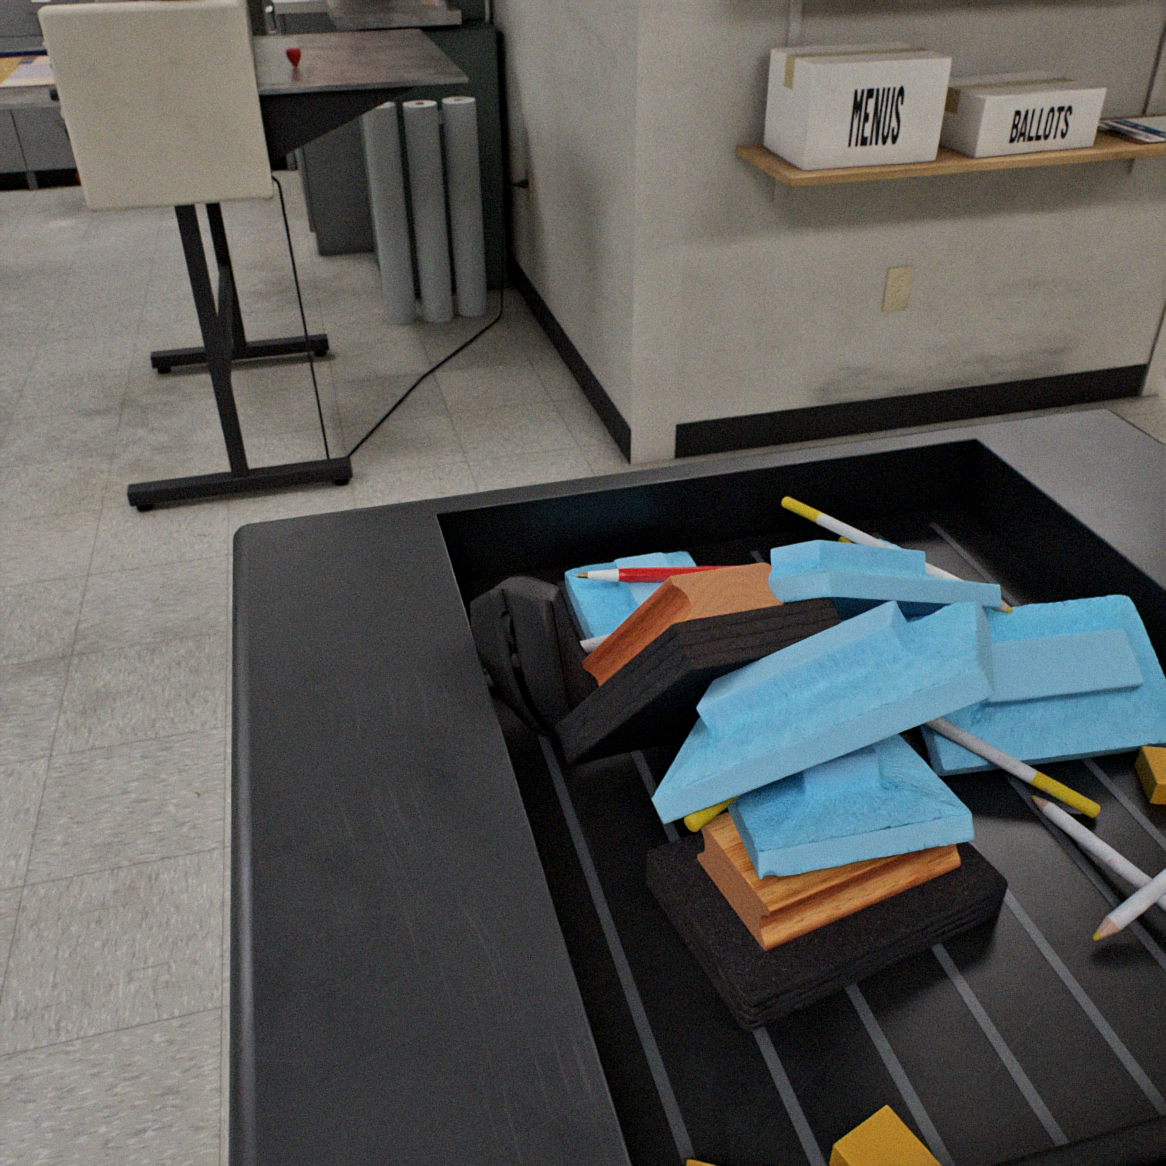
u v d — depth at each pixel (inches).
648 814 23.68
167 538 101.30
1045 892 21.79
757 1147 17.61
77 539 101.37
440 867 19.49
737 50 92.50
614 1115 15.65
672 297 103.27
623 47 93.99
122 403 126.26
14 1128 54.59
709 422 111.63
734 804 20.17
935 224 106.06
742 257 102.86
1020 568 31.47
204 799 73.35
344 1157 15.19
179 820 71.79
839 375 112.69
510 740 25.70
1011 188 106.02
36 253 174.10
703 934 19.94
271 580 27.22
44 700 82.15
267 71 97.33
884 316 110.22
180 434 119.34
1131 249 113.31
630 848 22.89
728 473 31.60
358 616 25.89
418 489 108.39
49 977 61.90
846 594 21.48
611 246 106.94
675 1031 19.35
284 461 113.74
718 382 109.53
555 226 128.73
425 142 133.73
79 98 84.86
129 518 104.43
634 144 95.10
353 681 23.87
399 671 24.14
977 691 16.41
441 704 23.19
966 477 33.94
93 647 87.55
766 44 92.83
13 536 101.97
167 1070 57.08
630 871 22.38
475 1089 16.00
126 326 146.75
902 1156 16.84
